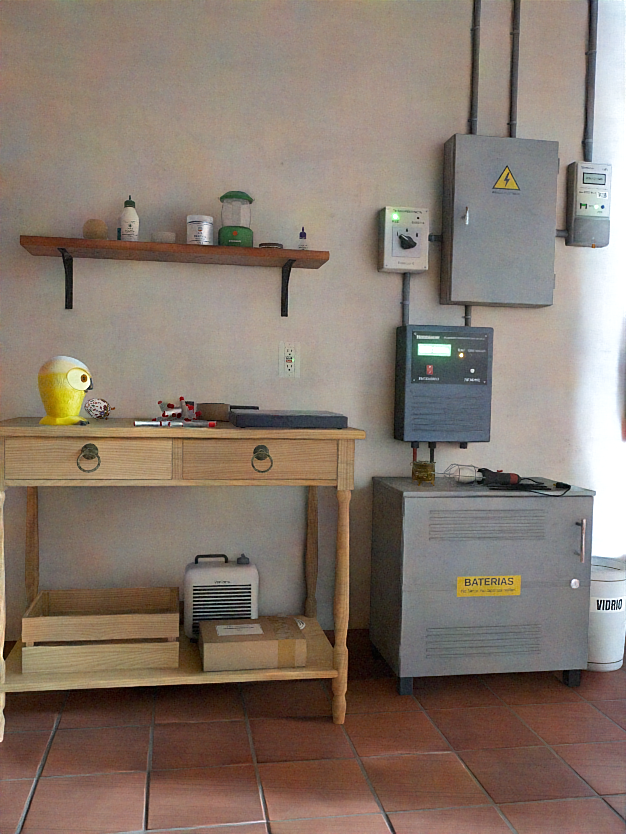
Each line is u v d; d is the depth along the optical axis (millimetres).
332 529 2618
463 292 2535
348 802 1711
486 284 2547
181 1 2443
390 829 1612
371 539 2643
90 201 2428
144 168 2451
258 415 2036
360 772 1846
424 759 1915
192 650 2226
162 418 2177
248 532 2569
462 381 2535
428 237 2596
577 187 2642
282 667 2097
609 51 2697
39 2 2372
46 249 2288
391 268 2521
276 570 2592
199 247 2298
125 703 2214
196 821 1623
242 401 2543
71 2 2388
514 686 2402
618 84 2709
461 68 2610
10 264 2398
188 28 2451
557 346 2722
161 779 1792
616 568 2686
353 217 2574
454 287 2529
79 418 2008
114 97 2424
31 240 2216
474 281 2539
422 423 2522
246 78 2490
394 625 2337
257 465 2025
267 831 1595
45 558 2462
